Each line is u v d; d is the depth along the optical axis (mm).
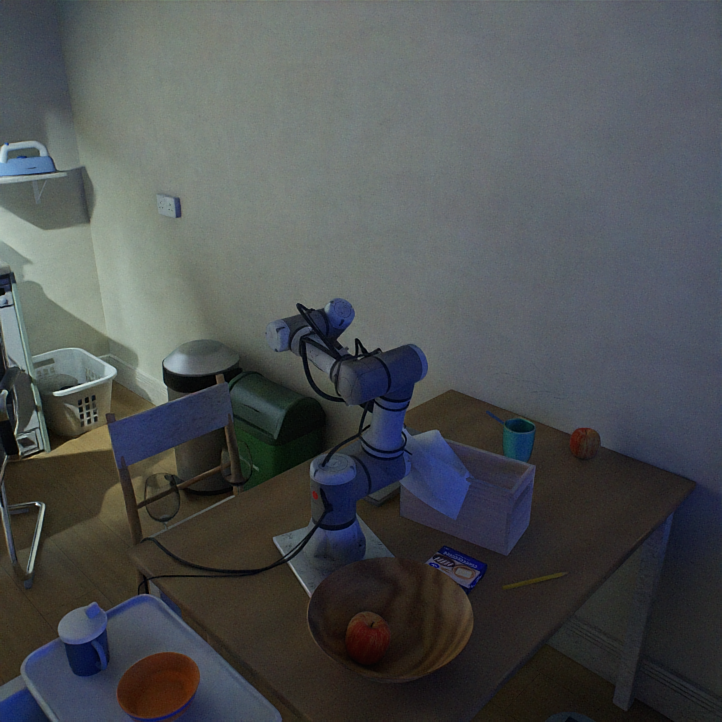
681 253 1566
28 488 2981
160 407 1883
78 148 3523
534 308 1881
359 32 2035
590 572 1384
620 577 1934
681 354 1632
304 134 2323
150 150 3040
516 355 1968
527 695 2001
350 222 2288
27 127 3332
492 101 1793
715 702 1813
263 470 2612
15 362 3044
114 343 3893
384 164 2112
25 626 2250
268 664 1174
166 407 1895
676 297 1602
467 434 1899
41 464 3159
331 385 2608
